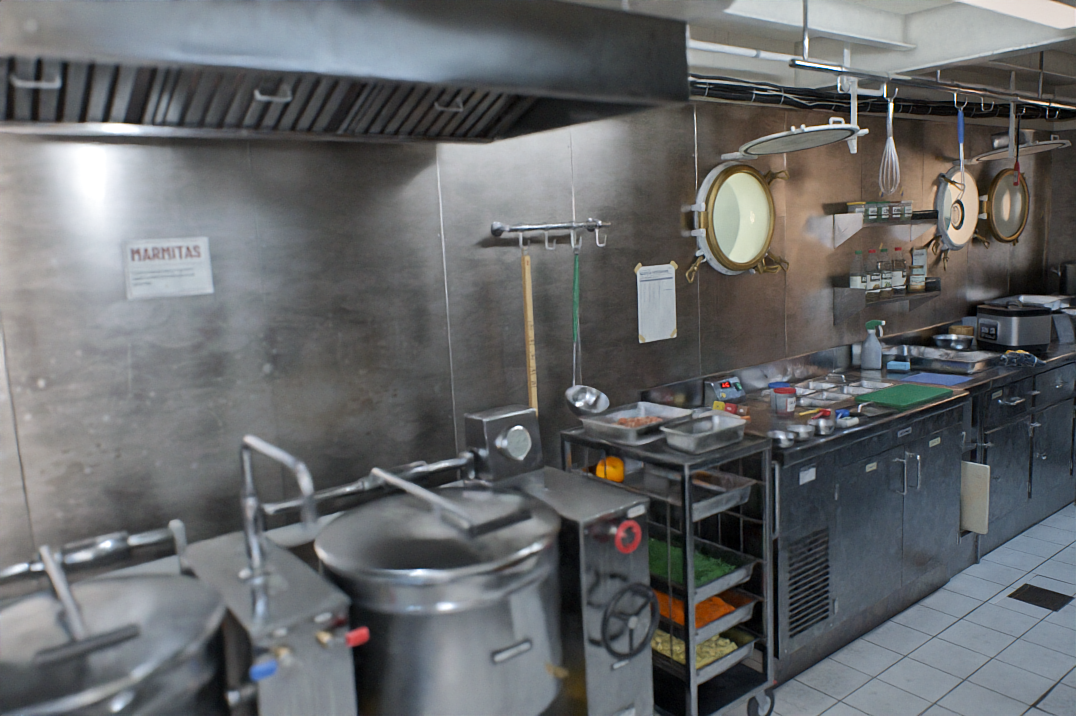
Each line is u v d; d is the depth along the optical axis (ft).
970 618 10.915
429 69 4.731
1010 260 16.896
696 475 8.962
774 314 12.167
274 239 7.473
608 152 9.864
